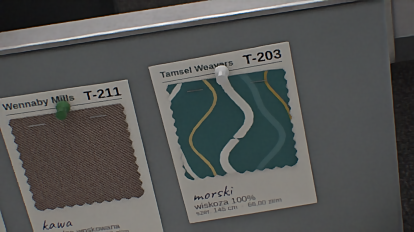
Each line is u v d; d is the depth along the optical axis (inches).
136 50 28.70
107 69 29.02
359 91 29.38
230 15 28.07
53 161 30.59
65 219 31.79
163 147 30.42
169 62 28.90
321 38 28.48
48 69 29.03
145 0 140.55
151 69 28.95
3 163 30.75
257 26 28.29
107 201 31.42
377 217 31.78
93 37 28.44
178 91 29.29
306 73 29.07
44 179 30.95
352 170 30.84
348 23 28.23
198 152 30.41
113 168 30.72
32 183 31.03
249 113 29.68
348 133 30.14
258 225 31.96
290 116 29.73
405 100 106.60
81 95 29.42
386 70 29.04
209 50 28.69
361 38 28.47
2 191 31.30
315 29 28.33
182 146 30.29
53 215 31.71
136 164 30.68
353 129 30.06
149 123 29.98
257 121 29.82
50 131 30.03
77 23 29.22
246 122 29.84
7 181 31.10
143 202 31.43
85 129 29.99
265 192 31.22
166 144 30.37
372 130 30.08
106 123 29.88
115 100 29.50
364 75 29.10
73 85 29.30
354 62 28.88
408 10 110.86
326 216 31.76
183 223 31.93
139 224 31.89
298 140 30.21
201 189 31.17
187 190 31.19
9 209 31.66
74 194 31.24
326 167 30.79
